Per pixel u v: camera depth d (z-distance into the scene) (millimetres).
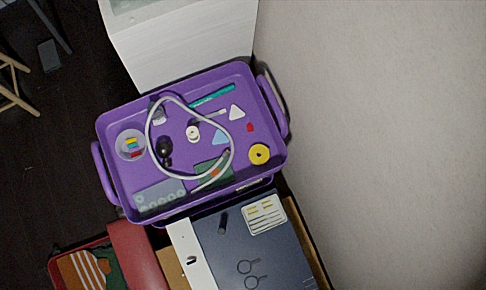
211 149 1011
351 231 866
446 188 436
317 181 987
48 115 1731
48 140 1706
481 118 332
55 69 1770
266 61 1005
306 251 1235
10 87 1755
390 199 607
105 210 1650
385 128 539
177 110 1030
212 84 1048
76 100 1751
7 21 1836
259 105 1031
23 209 1633
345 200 830
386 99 505
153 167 996
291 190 1336
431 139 434
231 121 1029
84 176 1678
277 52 885
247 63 1084
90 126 1727
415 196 521
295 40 745
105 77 1779
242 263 1114
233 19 823
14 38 1814
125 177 988
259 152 1008
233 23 840
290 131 1053
